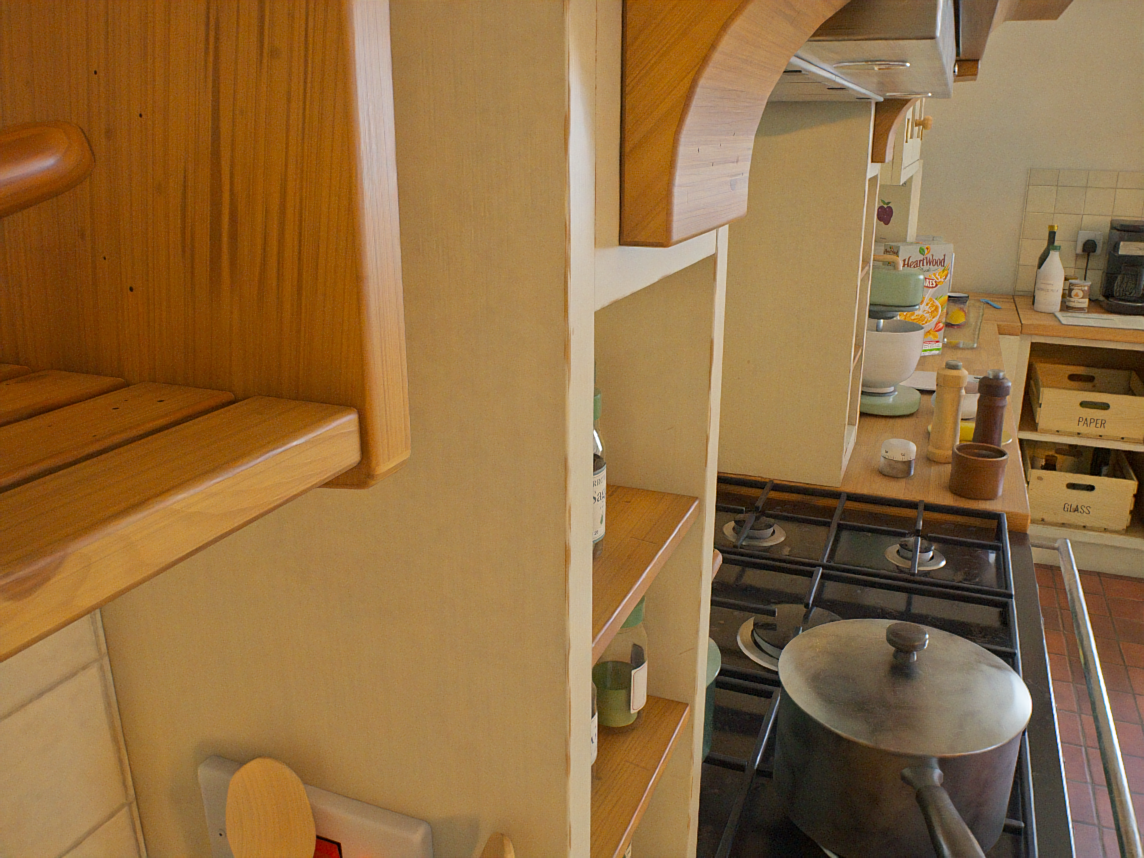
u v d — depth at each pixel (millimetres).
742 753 1011
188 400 308
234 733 516
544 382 380
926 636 821
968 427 1906
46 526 208
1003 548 1422
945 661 831
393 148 294
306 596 464
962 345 2796
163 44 292
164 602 507
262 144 288
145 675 532
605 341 635
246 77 283
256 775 485
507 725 438
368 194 284
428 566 429
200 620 500
